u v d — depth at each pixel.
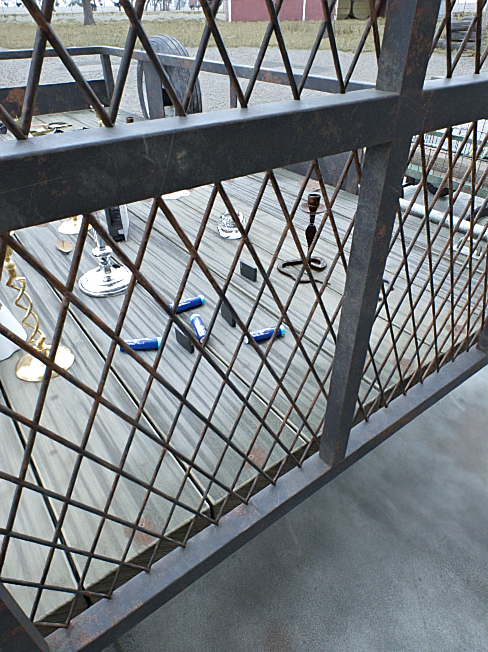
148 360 0.694
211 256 0.982
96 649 0.388
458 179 1.947
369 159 0.318
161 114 2.096
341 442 0.498
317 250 1.005
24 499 0.499
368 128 0.278
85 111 2.388
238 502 0.524
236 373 0.673
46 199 0.183
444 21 0.308
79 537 0.461
